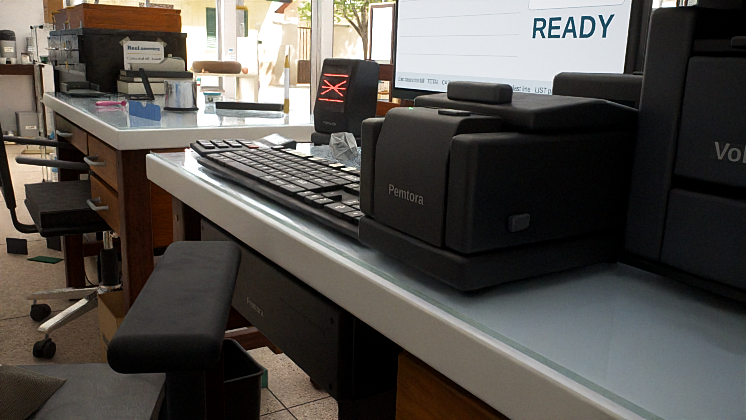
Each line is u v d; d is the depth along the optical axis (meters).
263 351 2.067
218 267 0.584
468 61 0.983
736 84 0.422
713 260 0.444
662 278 0.520
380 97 6.185
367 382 0.624
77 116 1.745
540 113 0.444
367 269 0.517
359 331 0.606
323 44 8.036
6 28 6.214
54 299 2.434
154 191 1.488
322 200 0.654
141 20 2.538
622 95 0.585
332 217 0.617
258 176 0.772
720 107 0.432
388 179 0.501
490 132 0.457
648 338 0.404
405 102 2.296
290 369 1.955
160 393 0.768
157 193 1.493
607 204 0.502
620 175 0.503
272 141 1.071
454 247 0.442
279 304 0.706
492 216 0.438
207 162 0.902
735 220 0.428
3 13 6.176
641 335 0.408
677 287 0.500
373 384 0.628
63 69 2.911
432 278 0.501
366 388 0.625
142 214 1.472
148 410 0.698
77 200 1.998
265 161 0.862
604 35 0.772
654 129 0.478
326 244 0.582
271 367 1.963
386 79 2.425
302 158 0.891
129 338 0.437
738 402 0.330
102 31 2.417
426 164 0.458
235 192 0.786
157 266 0.588
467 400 0.447
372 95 1.148
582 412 0.334
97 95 2.213
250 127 1.496
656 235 0.485
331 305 0.610
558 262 0.485
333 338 0.607
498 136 0.432
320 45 8.047
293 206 0.672
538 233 0.466
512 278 0.462
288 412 1.720
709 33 0.461
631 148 0.504
